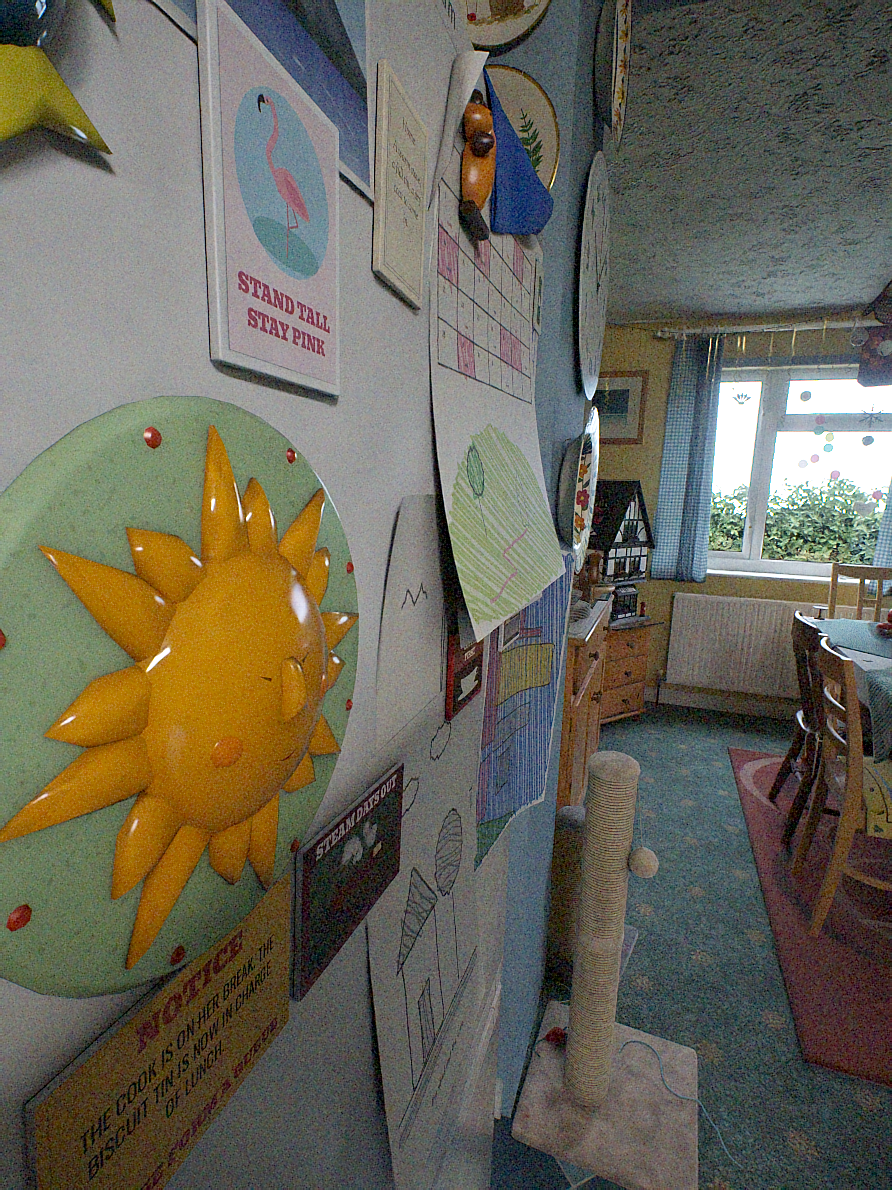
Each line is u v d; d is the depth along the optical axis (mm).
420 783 426
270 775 201
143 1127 192
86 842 154
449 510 393
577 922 1301
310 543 229
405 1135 407
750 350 3565
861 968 1769
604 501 3439
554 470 1109
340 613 265
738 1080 1422
